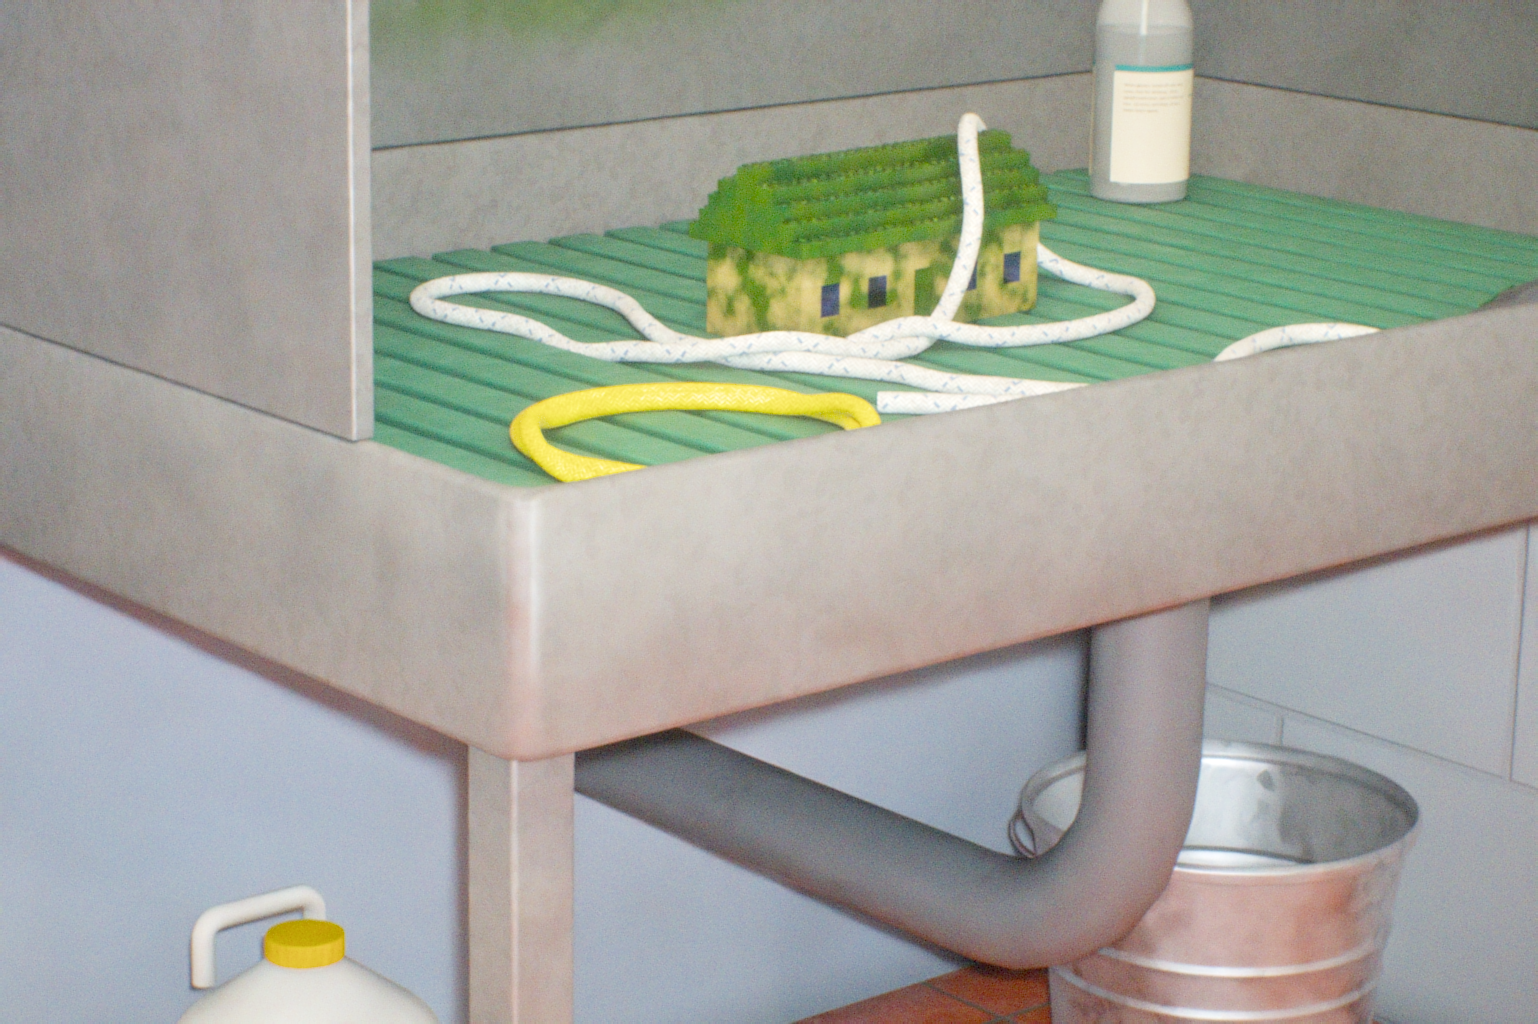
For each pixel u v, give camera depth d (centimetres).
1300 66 271.5
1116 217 261.3
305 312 161.7
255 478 167.0
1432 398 190.0
